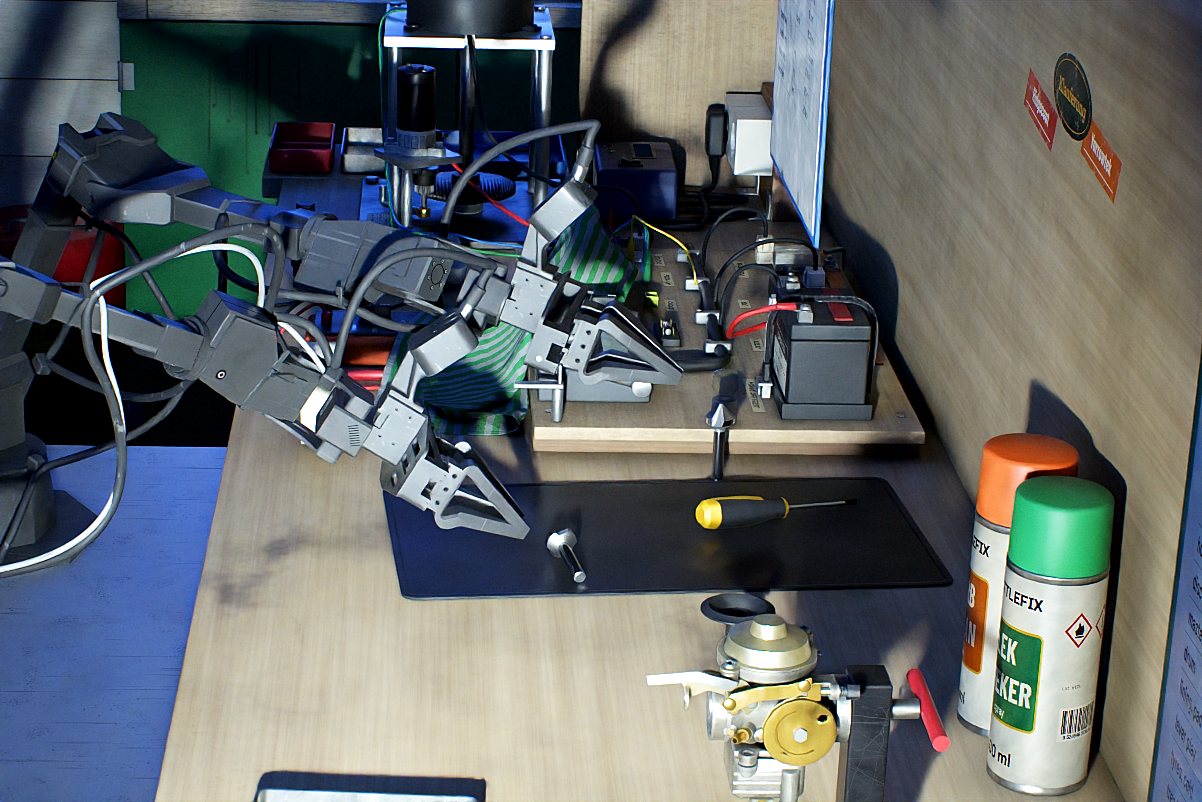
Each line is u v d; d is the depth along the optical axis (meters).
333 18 4.200
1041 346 1.983
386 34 2.861
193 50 4.217
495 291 2.039
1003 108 2.123
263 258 4.339
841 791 1.566
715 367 2.434
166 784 1.709
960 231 2.288
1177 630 0.826
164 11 4.181
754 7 3.122
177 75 4.229
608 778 1.739
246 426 2.344
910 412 2.350
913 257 2.506
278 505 2.171
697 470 2.280
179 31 4.205
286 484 2.216
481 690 1.857
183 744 1.763
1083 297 1.859
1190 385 1.596
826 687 1.519
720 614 1.878
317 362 1.976
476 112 4.277
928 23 2.444
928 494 2.245
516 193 3.085
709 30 3.128
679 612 1.996
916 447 2.329
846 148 2.910
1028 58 2.036
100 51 4.799
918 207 2.483
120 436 1.887
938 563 2.097
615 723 1.816
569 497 2.204
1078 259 1.874
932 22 2.424
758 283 2.707
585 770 1.748
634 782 1.735
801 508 2.199
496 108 4.277
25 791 1.956
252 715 1.807
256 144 4.274
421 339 2.001
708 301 2.603
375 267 1.948
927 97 2.445
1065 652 1.701
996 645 1.791
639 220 2.659
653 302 2.613
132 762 2.006
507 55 4.249
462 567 2.057
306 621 1.957
